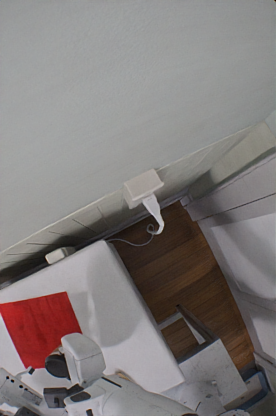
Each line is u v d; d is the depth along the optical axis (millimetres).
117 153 287
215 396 608
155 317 1369
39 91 118
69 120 167
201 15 100
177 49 133
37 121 146
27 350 538
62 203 370
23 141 159
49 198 314
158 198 1050
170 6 87
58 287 572
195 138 394
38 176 231
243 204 848
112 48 111
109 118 194
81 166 268
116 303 571
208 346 740
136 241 1435
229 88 237
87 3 70
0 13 53
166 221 1457
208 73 184
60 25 78
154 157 388
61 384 526
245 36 133
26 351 537
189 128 325
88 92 144
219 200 990
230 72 196
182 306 1302
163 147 357
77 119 171
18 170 195
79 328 556
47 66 102
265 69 212
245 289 1171
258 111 406
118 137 243
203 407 545
